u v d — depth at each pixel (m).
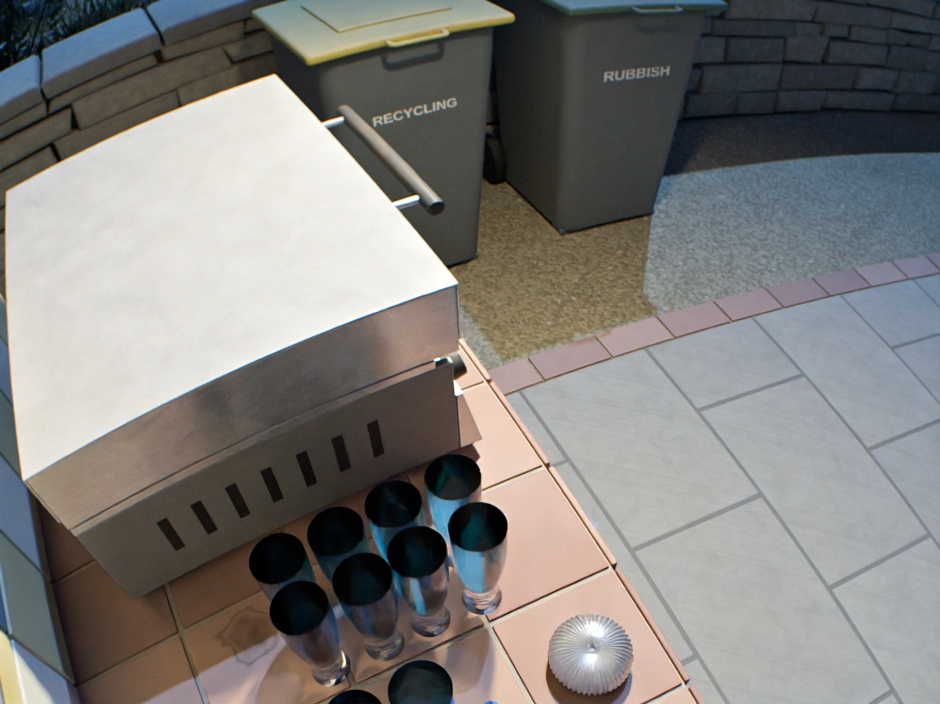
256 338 0.629
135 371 0.621
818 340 2.136
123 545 0.740
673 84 1.747
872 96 2.687
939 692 1.754
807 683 1.759
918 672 1.771
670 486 1.934
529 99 1.870
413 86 1.483
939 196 2.533
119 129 1.668
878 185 2.514
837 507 1.925
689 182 2.424
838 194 2.458
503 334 2.112
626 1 1.394
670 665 0.828
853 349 2.131
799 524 1.904
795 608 1.824
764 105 2.616
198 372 0.617
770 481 1.947
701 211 2.356
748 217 2.356
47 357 0.636
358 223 0.685
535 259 2.234
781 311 2.175
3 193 1.620
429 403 0.793
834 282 2.239
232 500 0.773
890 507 1.931
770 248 2.294
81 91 1.469
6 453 0.827
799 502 1.927
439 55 1.414
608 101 1.751
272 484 0.785
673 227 2.313
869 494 1.943
